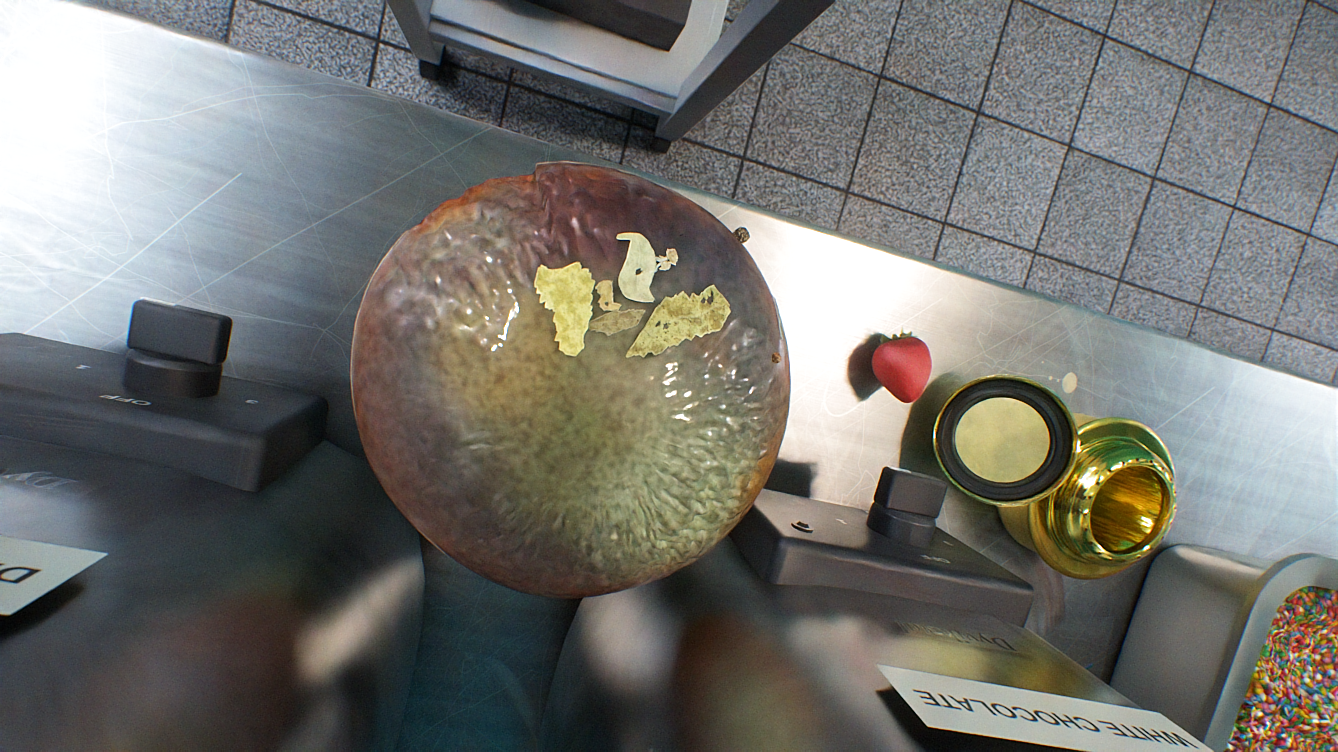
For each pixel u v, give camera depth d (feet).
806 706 0.513
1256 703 1.022
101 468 0.541
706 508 0.603
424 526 0.602
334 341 0.848
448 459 0.549
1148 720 0.578
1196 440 1.125
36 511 0.453
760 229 0.927
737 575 0.733
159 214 0.789
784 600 0.673
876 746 0.467
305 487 0.664
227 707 0.390
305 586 0.535
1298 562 0.928
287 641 0.472
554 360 0.527
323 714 0.470
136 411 0.575
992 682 0.582
